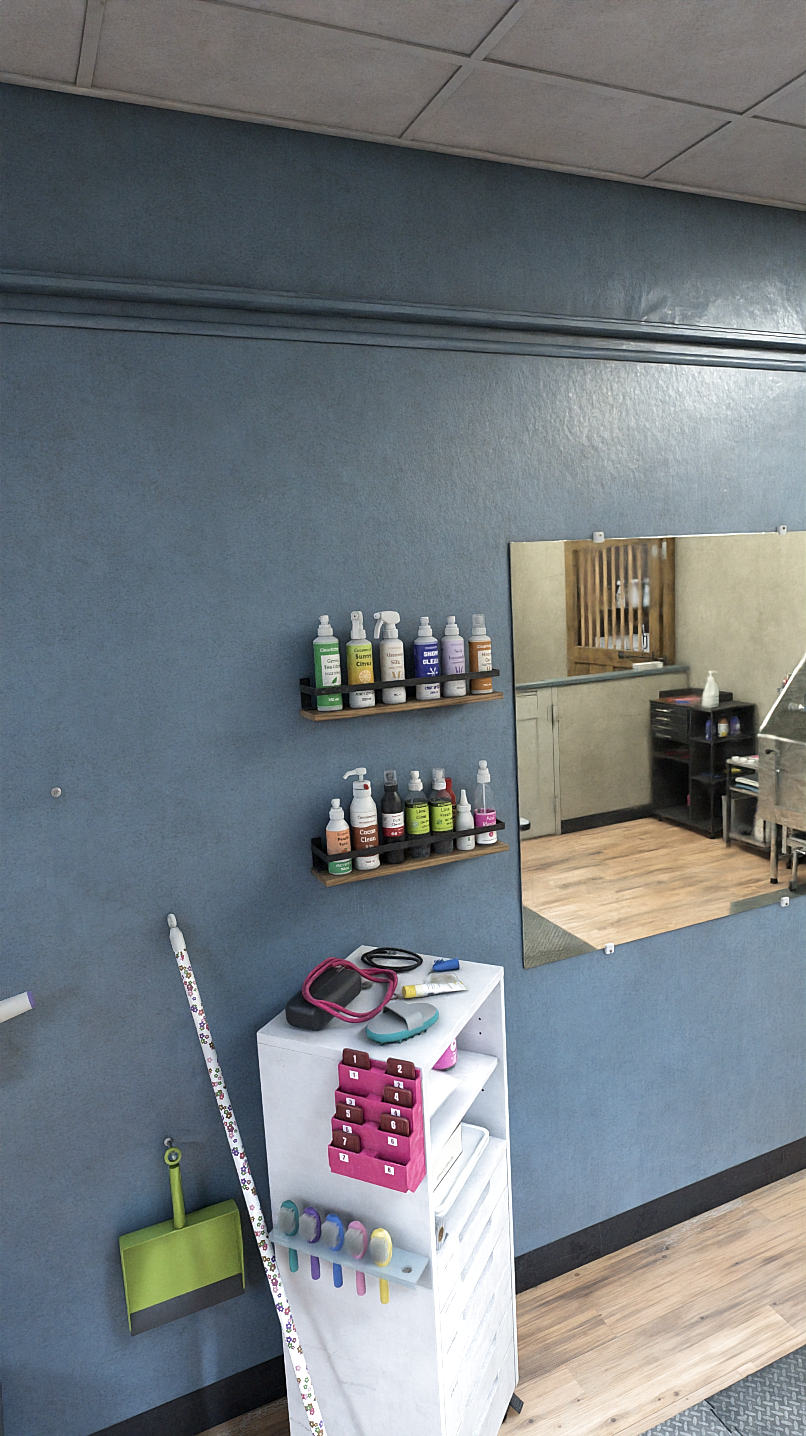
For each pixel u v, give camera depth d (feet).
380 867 6.125
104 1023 5.742
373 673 6.228
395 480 6.122
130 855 5.681
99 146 5.119
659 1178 7.978
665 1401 6.403
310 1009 5.139
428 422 6.172
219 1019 6.064
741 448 7.355
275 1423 6.395
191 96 5.162
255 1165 6.309
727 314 7.129
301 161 5.601
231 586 5.741
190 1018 5.978
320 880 6.027
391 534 6.158
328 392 5.852
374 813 6.061
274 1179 5.331
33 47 4.621
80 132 5.071
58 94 5.003
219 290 5.375
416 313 5.891
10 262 5.004
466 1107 5.456
